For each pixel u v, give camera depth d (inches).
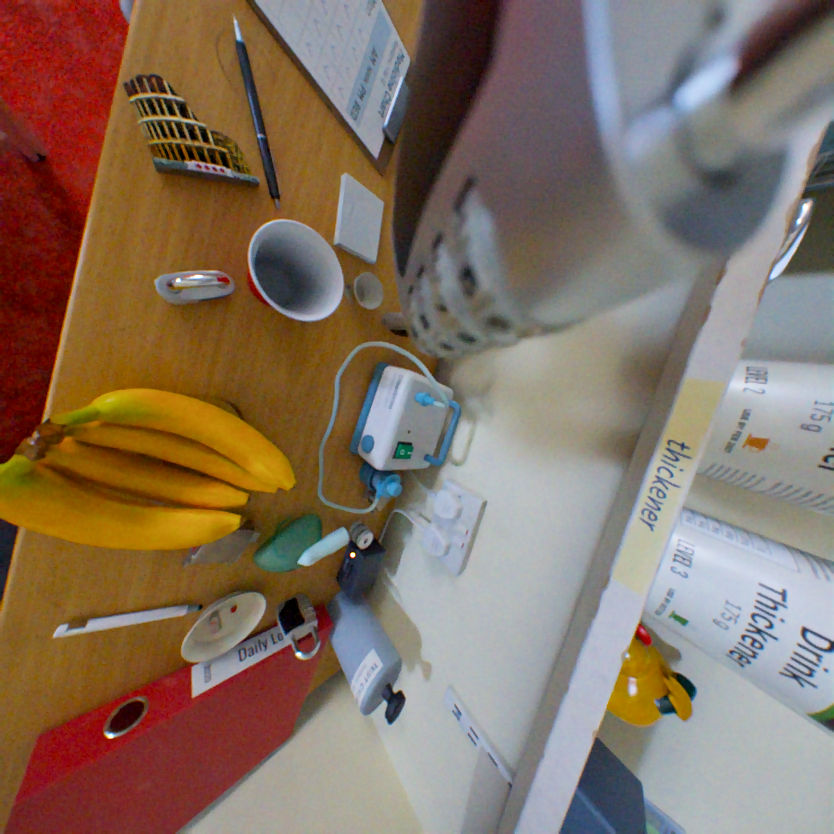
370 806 16.16
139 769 10.45
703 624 5.54
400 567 20.98
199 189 8.64
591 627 5.54
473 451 18.08
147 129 7.43
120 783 10.07
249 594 13.79
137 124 7.40
